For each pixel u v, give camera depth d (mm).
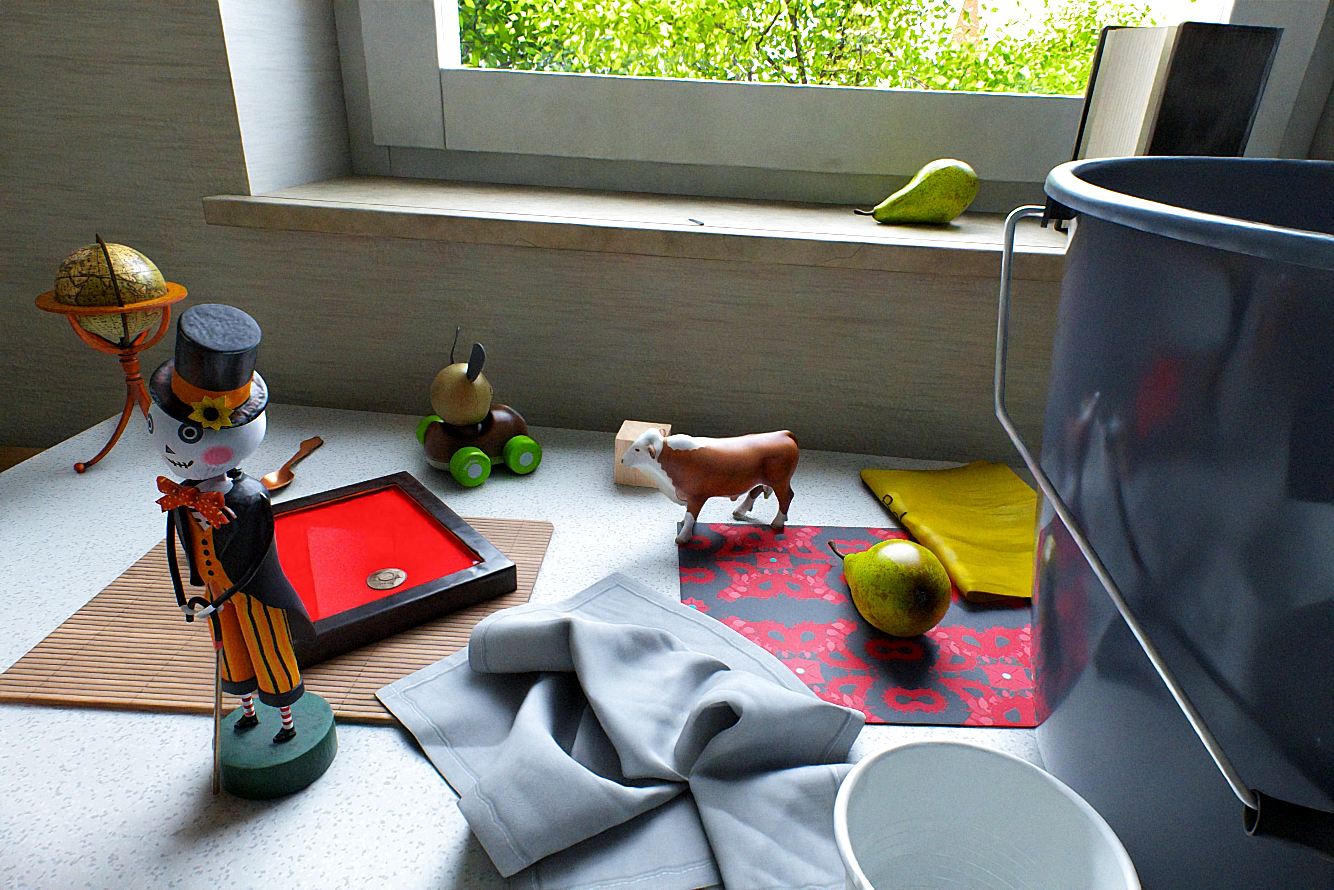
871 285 745
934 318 750
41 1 730
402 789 387
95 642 468
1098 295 296
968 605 541
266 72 785
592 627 427
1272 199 421
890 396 784
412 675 451
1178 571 280
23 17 737
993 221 836
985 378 767
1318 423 231
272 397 861
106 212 801
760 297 761
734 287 760
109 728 415
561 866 352
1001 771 270
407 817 373
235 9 735
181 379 298
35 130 776
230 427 307
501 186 917
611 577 553
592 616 513
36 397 894
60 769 391
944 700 457
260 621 352
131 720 420
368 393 847
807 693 455
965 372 767
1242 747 282
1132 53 705
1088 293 304
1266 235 219
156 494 632
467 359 819
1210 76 680
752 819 357
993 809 274
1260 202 421
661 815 378
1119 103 721
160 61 738
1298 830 258
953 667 483
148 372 866
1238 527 257
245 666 373
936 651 496
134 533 581
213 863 349
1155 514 283
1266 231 220
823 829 359
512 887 342
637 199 873
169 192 785
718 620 514
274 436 737
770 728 382
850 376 781
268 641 357
